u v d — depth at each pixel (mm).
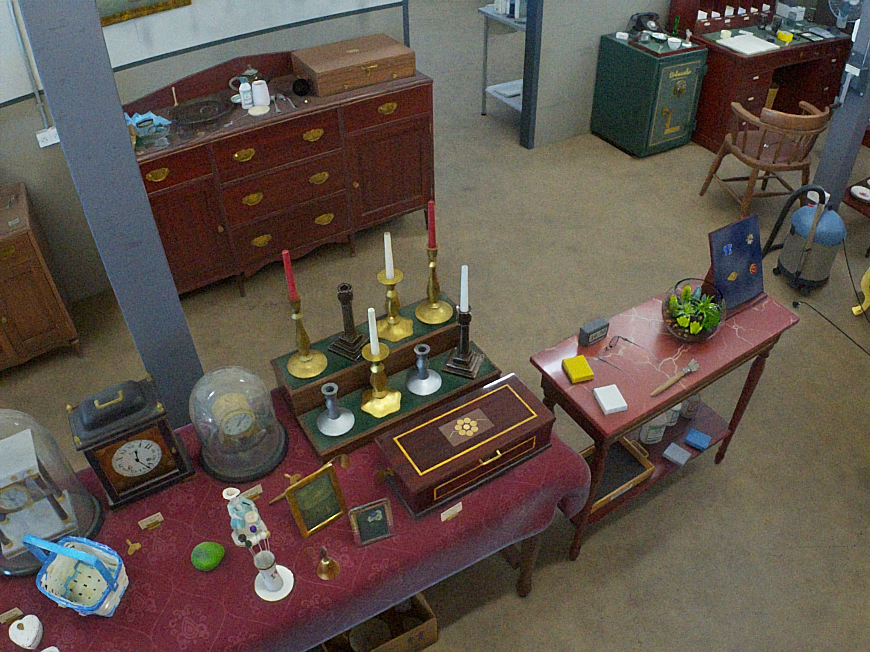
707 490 2575
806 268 3385
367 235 3876
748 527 2442
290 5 3188
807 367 3072
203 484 1704
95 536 1564
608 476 2365
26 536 1308
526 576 2148
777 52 4274
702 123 4669
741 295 2137
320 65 3103
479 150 4648
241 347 3190
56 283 2911
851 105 3211
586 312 3371
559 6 4066
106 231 1496
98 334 3262
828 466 2638
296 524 1621
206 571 1518
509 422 1690
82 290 3445
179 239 3058
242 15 3087
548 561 2365
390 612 2215
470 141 4751
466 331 1856
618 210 4078
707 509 2510
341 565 1533
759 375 2299
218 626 1411
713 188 4301
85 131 1337
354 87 3180
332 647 2119
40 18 1150
